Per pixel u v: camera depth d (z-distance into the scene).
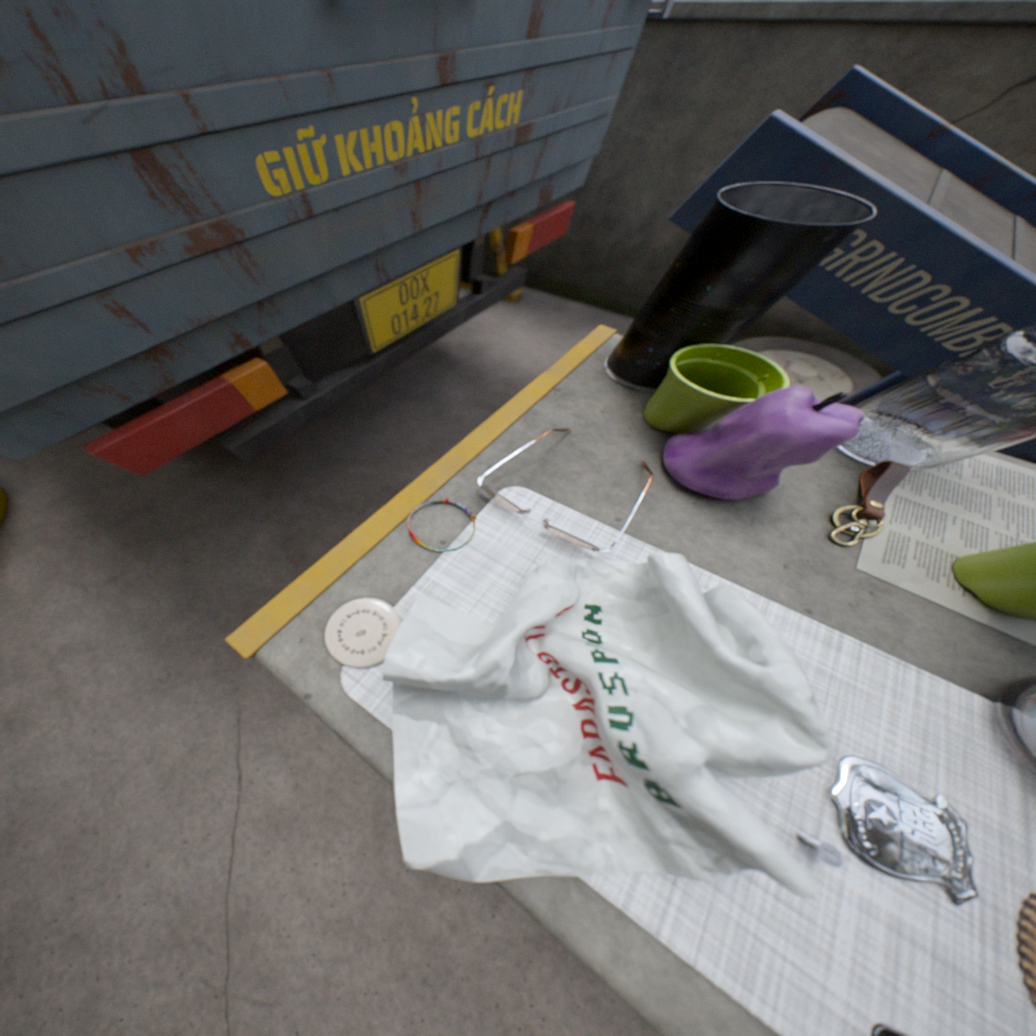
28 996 0.592
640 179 1.303
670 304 0.315
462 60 0.489
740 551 0.290
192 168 0.364
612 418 0.379
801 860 0.187
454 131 0.560
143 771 0.760
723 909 0.177
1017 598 0.243
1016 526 0.298
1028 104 0.815
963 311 0.423
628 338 0.376
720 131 1.104
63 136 0.290
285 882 0.663
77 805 0.730
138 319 0.419
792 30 0.902
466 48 0.486
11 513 1.141
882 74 0.883
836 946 0.170
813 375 1.242
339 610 0.263
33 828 0.711
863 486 0.319
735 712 0.188
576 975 0.596
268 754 0.774
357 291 0.676
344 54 0.392
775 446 0.249
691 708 0.177
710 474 0.300
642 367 0.378
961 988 0.163
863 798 0.197
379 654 0.242
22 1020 0.578
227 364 1.028
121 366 0.466
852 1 0.827
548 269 1.783
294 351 1.625
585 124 0.795
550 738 0.211
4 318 0.335
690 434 0.341
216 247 0.424
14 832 0.708
